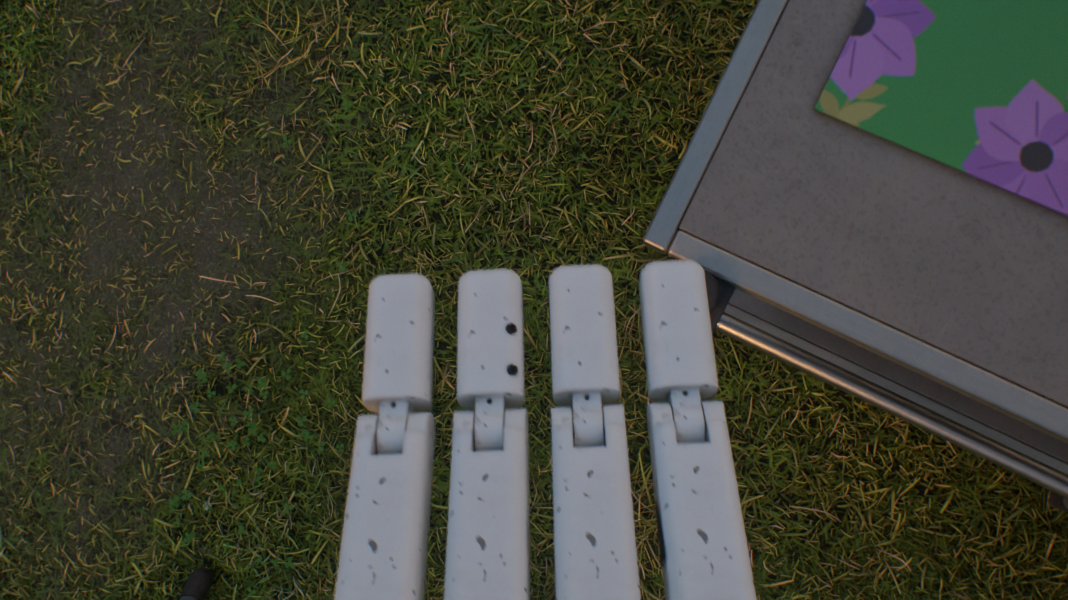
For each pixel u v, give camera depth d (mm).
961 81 335
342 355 1022
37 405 1102
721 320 541
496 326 172
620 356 952
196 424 1057
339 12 1035
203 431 1054
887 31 342
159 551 1060
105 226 1092
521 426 163
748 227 352
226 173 1061
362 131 1028
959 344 335
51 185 1112
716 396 934
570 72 981
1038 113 329
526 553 149
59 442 1094
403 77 1018
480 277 177
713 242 355
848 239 344
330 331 1026
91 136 1103
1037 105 330
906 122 339
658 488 154
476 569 145
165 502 1061
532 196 972
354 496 156
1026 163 330
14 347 1113
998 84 333
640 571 943
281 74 1041
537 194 983
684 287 172
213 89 1070
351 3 1038
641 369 951
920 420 516
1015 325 331
